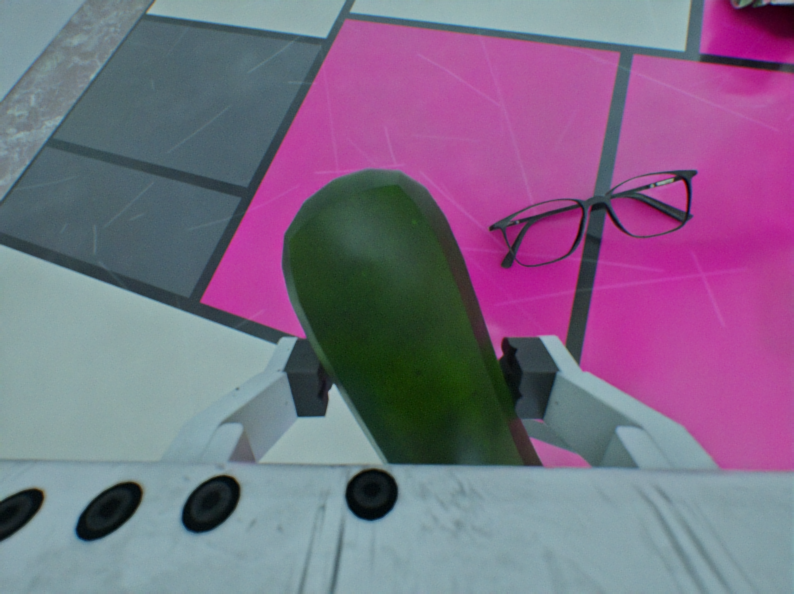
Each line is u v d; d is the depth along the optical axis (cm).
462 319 7.2
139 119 32.5
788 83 25.6
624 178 24.6
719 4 28.8
